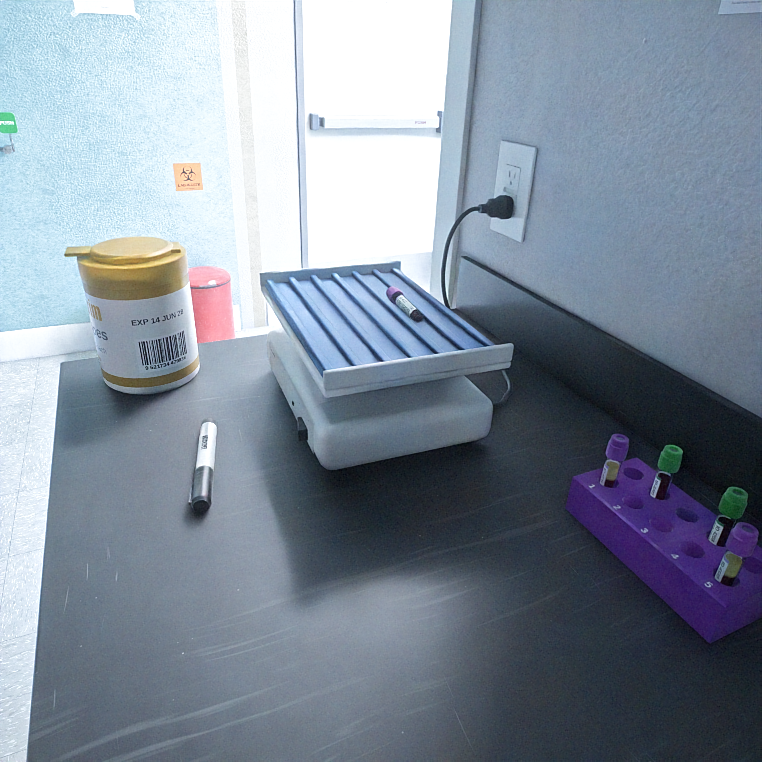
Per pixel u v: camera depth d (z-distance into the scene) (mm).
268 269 3002
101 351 684
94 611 428
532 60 736
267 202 2847
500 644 416
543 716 371
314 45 2748
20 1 2149
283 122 2710
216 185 2717
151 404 682
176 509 527
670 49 558
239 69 2539
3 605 1508
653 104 585
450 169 933
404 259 3463
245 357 798
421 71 3005
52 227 2523
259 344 835
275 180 2815
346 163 3065
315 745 350
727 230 536
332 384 504
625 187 635
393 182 3218
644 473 534
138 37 2343
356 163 3086
